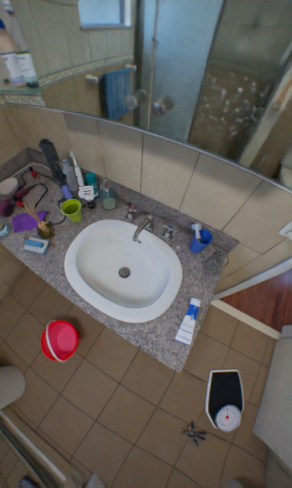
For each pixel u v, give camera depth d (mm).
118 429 953
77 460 830
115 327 572
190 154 494
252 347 1232
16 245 717
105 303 601
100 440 907
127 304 716
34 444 801
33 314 1329
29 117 726
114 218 799
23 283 1455
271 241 567
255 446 869
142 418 997
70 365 1159
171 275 659
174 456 859
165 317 592
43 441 863
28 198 857
